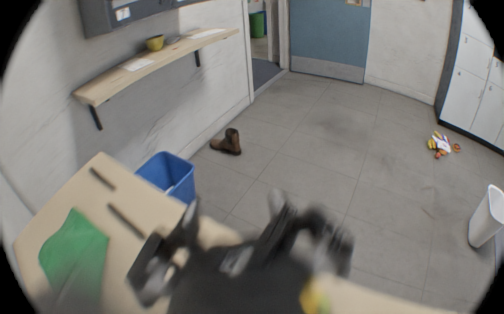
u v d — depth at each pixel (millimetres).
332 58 2486
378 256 1080
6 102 507
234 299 71
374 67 2413
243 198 1444
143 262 129
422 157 1599
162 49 1040
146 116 1286
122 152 1207
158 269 131
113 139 1126
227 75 1826
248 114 2130
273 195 208
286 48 2690
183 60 1379
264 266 90
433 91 2118
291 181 1522
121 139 1176
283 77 2706
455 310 714
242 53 1890
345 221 1270
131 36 989
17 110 574
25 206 682
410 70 2162
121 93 1079
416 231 1146
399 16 1848
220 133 1943
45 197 804
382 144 1738
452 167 1485
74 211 386
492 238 941
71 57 744
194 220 187
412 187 1393
